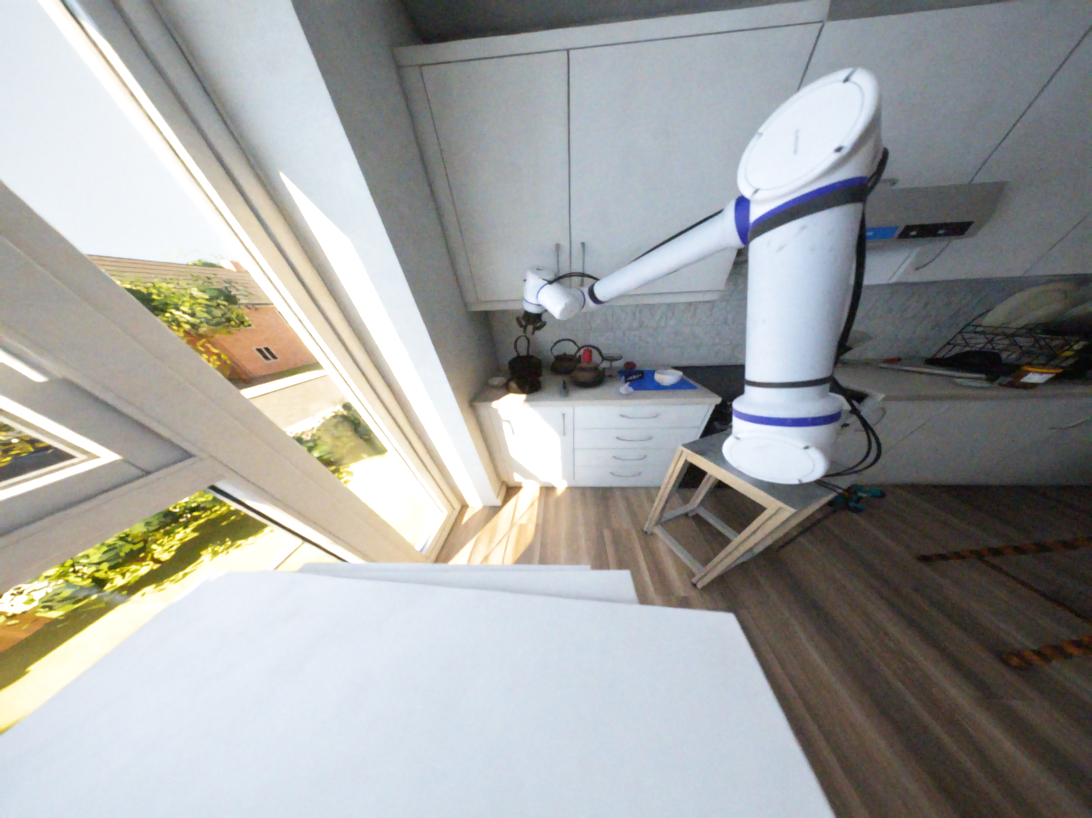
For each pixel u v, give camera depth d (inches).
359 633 9.36
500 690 7.82
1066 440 42.38
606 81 24.69
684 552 39.59
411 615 9.83
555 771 6.43
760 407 17.55
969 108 25.01
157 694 8.06
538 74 24.56
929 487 55.68
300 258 23.07
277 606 10.34
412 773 6.49
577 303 29.68
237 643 9.23
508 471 54.38
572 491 59.23
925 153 27.15
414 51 23.92
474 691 7.82
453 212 32.03
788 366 15.61
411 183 26.55
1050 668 28.94
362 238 22.80
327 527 24.83
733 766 6.38
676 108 25.67
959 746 24.32
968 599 35.61
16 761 7.32
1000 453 45.09
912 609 34.79
